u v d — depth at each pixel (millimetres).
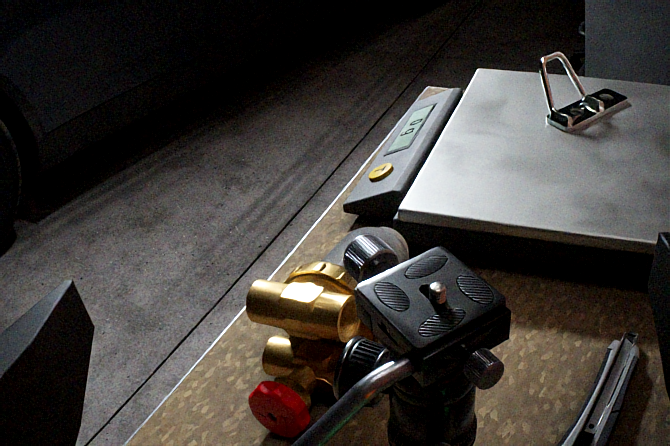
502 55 2910
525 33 3089
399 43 3217
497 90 621
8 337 88
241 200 2275
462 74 2808
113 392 1618
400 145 600
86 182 2577
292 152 2490
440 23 3366
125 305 1907
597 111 546
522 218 452
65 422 93
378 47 3215
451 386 251
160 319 1831
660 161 473
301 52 3324
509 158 519
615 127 527
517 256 466
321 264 409
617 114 545
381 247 285
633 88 579
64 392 93
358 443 374
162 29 2437
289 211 2170
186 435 401
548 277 459
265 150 2539
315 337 385
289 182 2318
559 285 449
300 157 2449
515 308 441
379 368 235
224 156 2555
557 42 2943
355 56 3165
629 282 433
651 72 1680
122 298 1937
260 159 2488
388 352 291
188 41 2532
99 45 2268
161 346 1738
